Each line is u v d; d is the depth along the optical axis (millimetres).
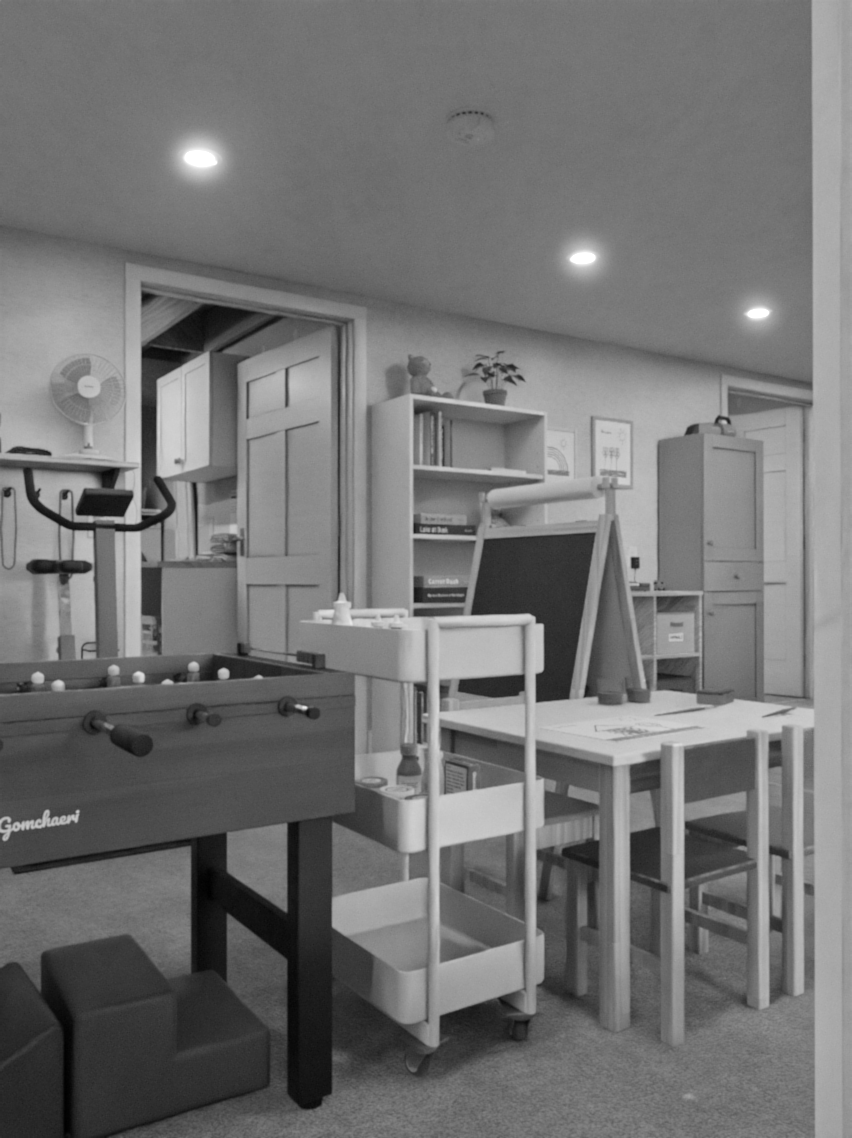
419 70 2370
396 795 1578
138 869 2582
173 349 5683
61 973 1451
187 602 4952
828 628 219
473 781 1577
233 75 2393
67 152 2823
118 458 3634
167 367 5909
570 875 1803
